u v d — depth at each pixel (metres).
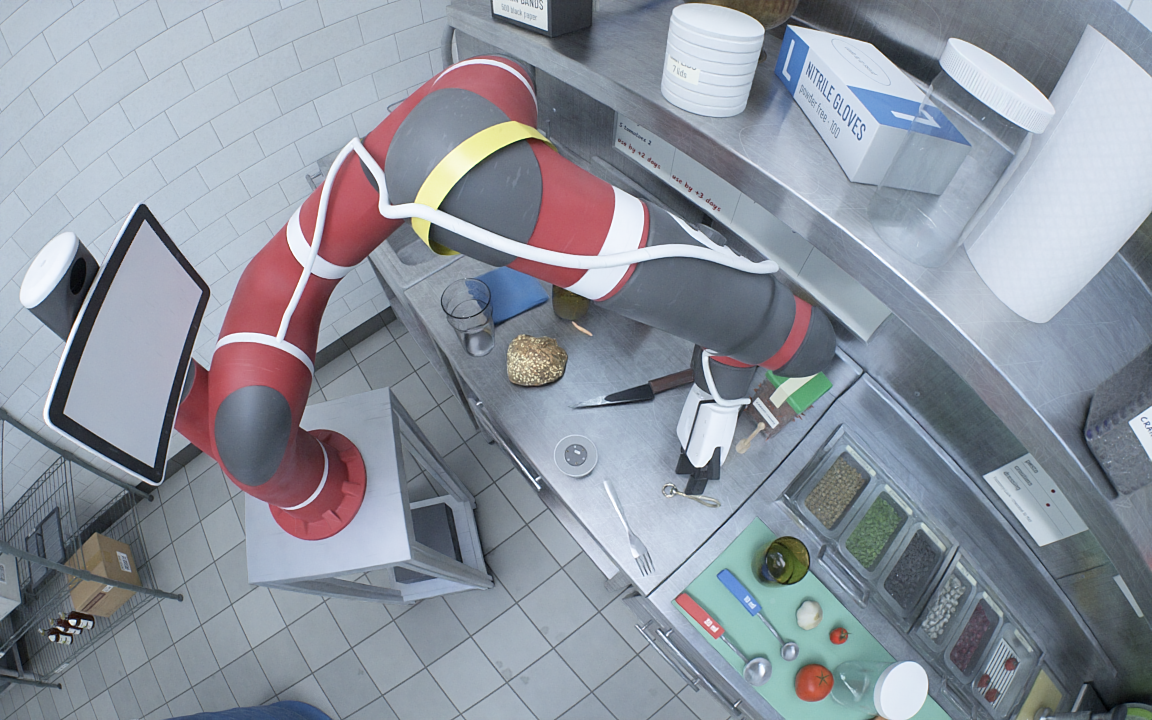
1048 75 0.287
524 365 0.842
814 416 0.836
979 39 0.335
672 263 0.335
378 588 1.133
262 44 0.894
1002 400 0.267
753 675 0.591
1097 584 0.435
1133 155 0.145
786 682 0.582
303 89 1.074
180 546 1.400
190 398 0.402
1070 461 0.224
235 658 1.203
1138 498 0.193
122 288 0.309
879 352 0.729
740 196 0.797
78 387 0.244
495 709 1.228
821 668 0.555
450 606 1.411
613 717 1.225
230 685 1.139
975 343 0.272
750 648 0.617
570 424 0.823
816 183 0.354
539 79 1.079
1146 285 0.278
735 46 0.337
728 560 0.696
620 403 0.847
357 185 0.437
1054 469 0.239
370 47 1.122
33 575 0.741
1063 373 0.259
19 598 0.664
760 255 0.836
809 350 0.433
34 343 0.792
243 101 0.966
